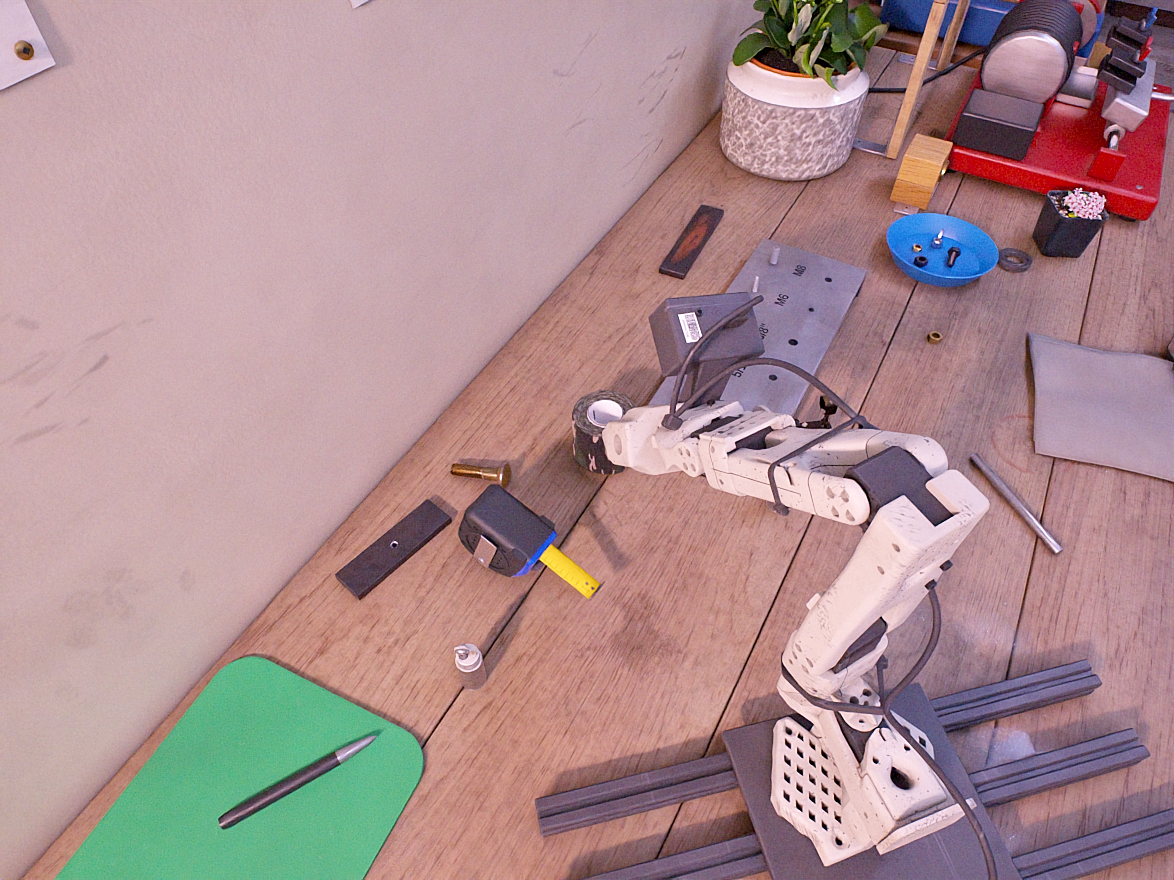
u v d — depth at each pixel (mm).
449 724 557
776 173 1002
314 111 475
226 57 408
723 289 870
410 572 638
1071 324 830
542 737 550
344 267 554
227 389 499
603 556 647
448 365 733
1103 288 869
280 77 444
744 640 597
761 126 966
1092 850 483
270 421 546
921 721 529
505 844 505
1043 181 964
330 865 494
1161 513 670
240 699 565
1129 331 823
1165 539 653
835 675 444
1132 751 519
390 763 535
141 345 430
